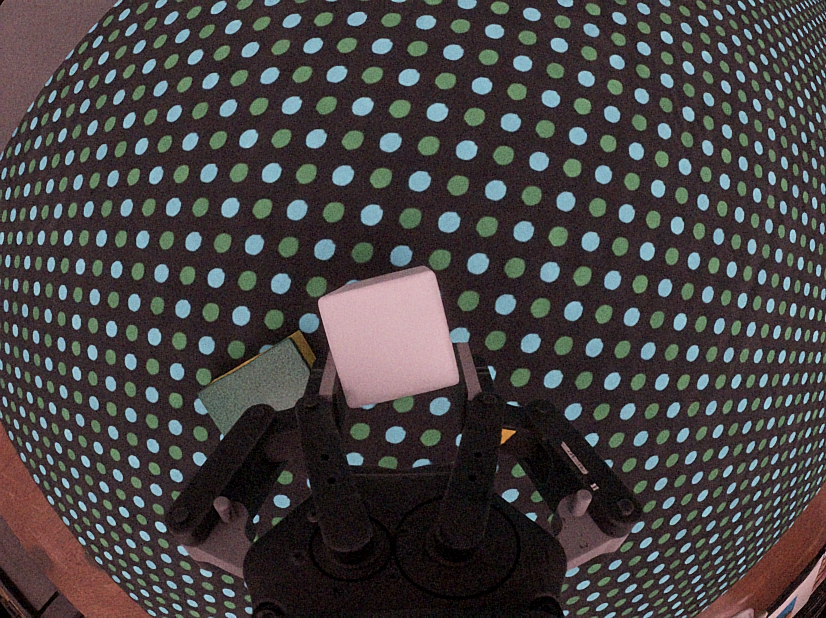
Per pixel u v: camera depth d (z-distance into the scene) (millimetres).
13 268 231
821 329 250
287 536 85
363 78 222
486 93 224
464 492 94
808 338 251
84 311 238
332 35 217
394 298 143
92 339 241
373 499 98
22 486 265
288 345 219
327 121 226
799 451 269
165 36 211
